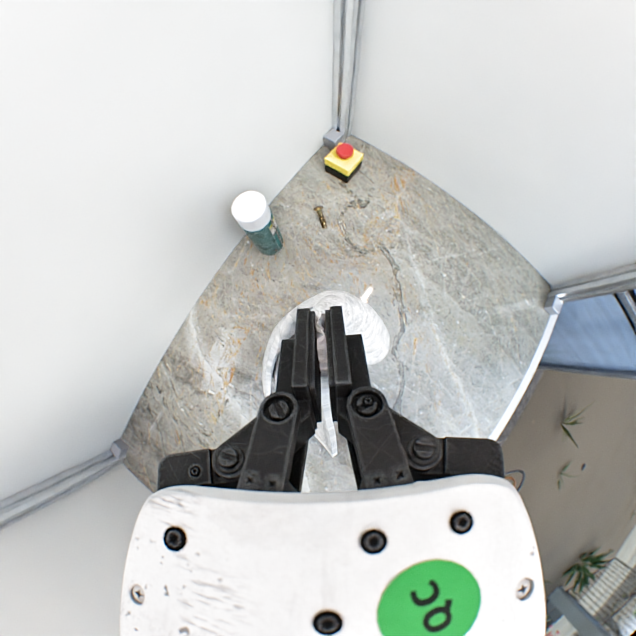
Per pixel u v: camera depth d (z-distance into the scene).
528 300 0.538
